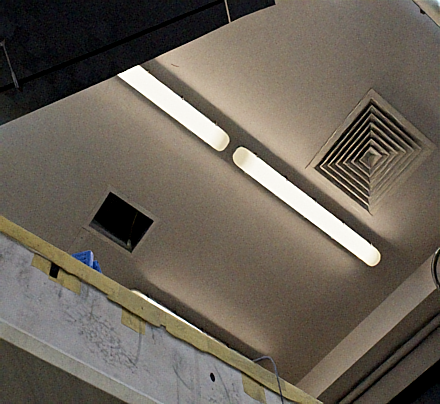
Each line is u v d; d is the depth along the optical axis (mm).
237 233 2527
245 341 2844
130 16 534
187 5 527
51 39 546
